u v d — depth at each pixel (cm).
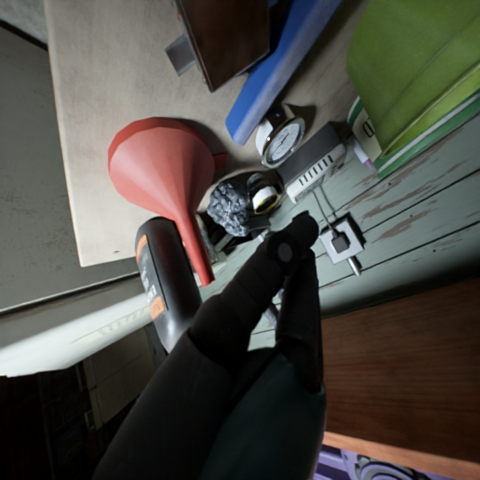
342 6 11.1
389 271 35.8
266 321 62.8
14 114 29.7
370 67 12.8
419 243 32.4
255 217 38.5
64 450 158.1
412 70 10.3
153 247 19.2
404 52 10.5
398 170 32.6
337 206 42.1
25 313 21.1
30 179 27.6
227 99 12.8
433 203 29.9
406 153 18.7
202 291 92.0
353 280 40.9
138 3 6.7
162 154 11.4
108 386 148.6
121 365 162.6
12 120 29.0
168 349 19.7
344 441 18.4
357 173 37.9
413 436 14.9
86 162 10.9
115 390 150.9
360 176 37.7
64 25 6.1
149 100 10.0
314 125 22.8
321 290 46.7
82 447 167.3
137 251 21.6
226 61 8.3
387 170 21.8
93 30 6.6
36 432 158.8
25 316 20.9
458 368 17.4
